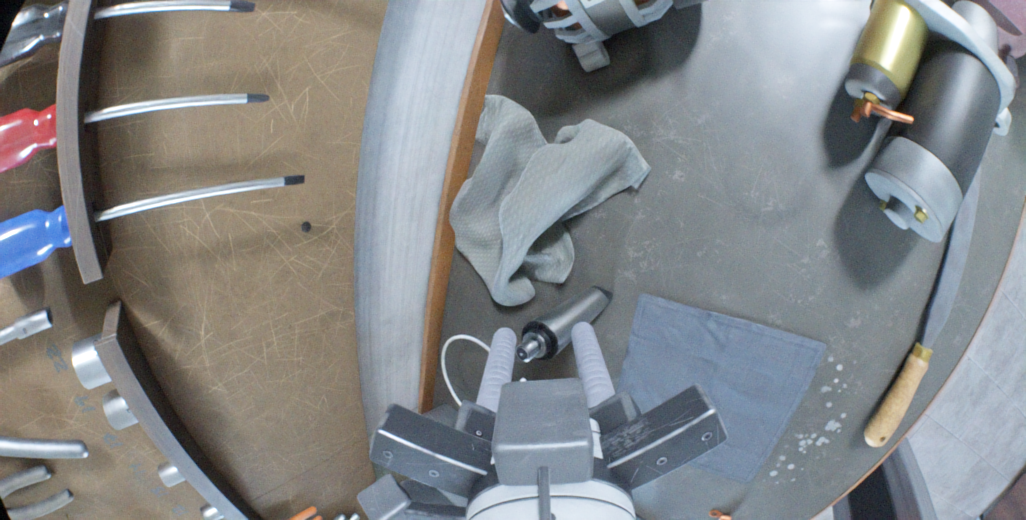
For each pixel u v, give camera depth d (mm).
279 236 216
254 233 196
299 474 327
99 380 78
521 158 331
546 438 89
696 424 97
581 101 285
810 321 210
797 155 190
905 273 147
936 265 124
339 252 274
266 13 123
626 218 291
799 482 226
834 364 199
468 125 350
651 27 226
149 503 125
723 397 269
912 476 267
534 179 260
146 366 128
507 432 92
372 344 414
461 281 444
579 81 280
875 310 170
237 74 132
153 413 115
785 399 231
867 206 162
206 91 119
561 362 376
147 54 70
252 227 192
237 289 198
